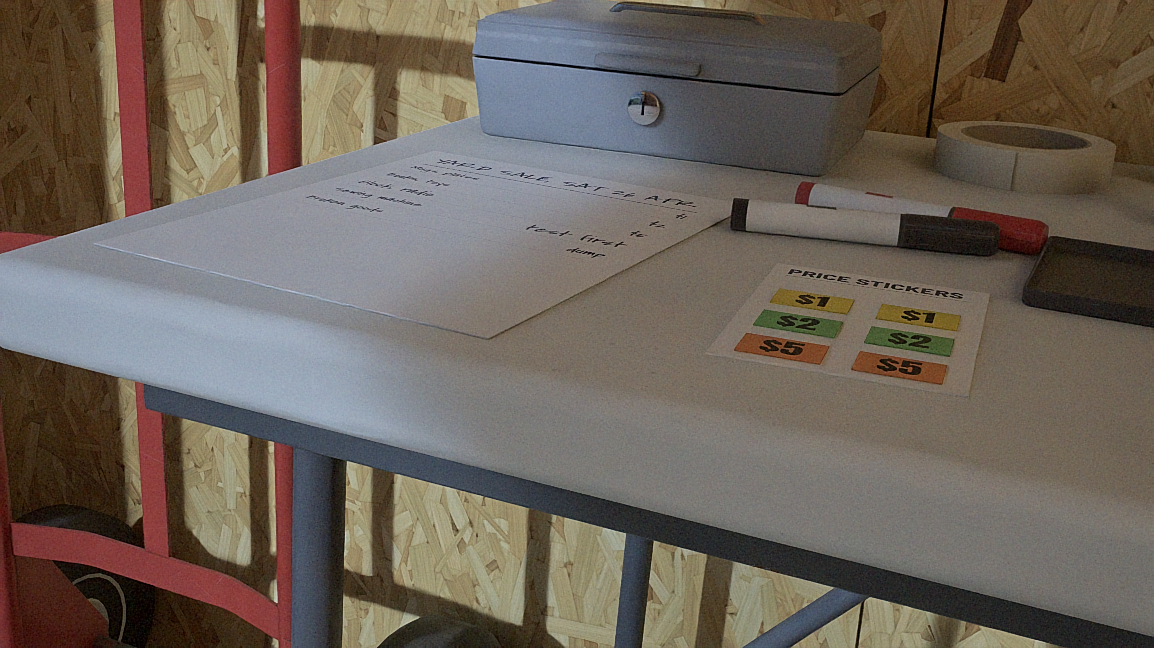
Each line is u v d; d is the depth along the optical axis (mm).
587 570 1282
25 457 1571
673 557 1237
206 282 576
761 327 555
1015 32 989
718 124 849
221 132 1320
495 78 893
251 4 1263
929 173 873
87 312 573
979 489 432
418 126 1224
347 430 534
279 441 601
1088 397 501
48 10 1369
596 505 539
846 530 453
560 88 879
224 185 1336
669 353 523
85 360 582
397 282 587
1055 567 426
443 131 920
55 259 596
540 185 777
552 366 502
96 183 1406
